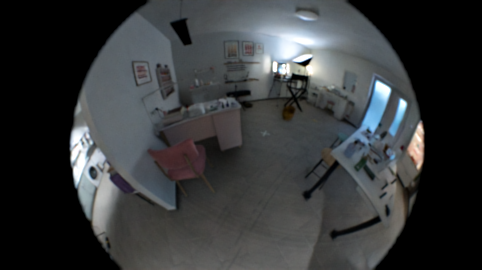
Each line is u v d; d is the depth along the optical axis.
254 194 1.178
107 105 0.217
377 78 0.892
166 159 0.640
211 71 2.414
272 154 1.657
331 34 0.859
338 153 0.607
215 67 2.378
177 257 0.516
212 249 0.682
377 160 0.483
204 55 2.015
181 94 2.466
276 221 0.916
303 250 0.614
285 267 0.503
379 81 0.873
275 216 0.960
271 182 1.289
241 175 1.387
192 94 2.340
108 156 0.267
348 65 1.672
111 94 0.234
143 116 0.751
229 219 0.953
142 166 0.630
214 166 1.507
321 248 0.567
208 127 1.317
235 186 1.265
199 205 1.057
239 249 0.703
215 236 0.799
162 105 1.280
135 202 0.879
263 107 3.145
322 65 2.656
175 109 1.146
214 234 0.814
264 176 1.363
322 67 2.708
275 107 3.154
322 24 0.651
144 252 0.364
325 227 0.745
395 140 0.864
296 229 0.815
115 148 0.328
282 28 1.417
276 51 2.550
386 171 0.361
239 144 1.695
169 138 1.153
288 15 0.752
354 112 2.262
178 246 0.629
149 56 0.660
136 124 0.622
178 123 1.047
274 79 3.058
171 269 0.356
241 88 3.120
